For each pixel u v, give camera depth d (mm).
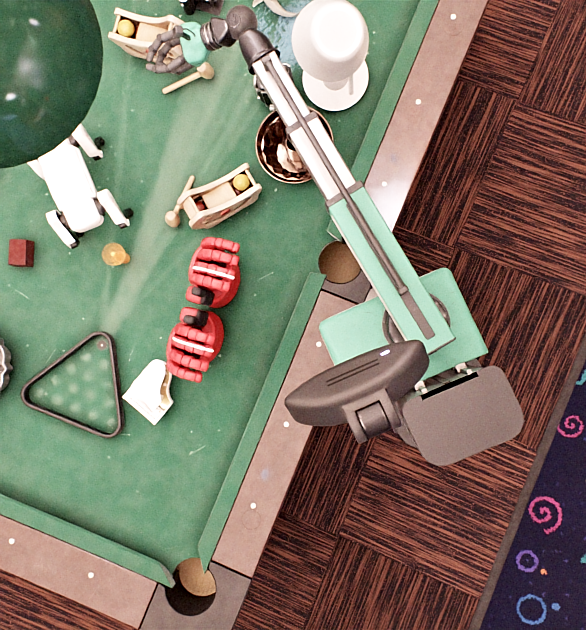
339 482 2806
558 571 2727
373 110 2080
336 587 2793
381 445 2797
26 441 2132
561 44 2794
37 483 2124
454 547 2761
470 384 1576
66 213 1946
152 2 2146
